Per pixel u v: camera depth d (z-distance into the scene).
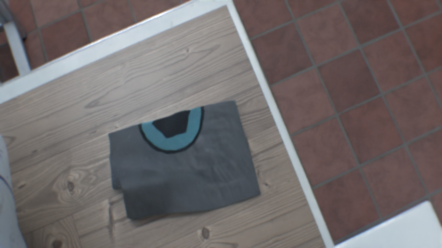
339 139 1.743
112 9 1.911
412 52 1.810
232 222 0.826
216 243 0.819
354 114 1.762
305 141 1.747
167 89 0.889
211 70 0.894
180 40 0.911
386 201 1.681
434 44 1.813
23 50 1.733
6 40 1.902
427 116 1.747
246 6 1.885
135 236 0.828
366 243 0.262
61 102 0.893
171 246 0.821
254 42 1.847
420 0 1.861
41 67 0.916
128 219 0.835
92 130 0.877
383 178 1.701
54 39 1.891
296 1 1.881
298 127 1.760
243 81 0.886
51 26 1.906
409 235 0.262
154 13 1.896
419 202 1.674
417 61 1.801
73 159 0.865
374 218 1.669
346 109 1.770
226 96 0.880
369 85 1.786
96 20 1.903
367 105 1.767
